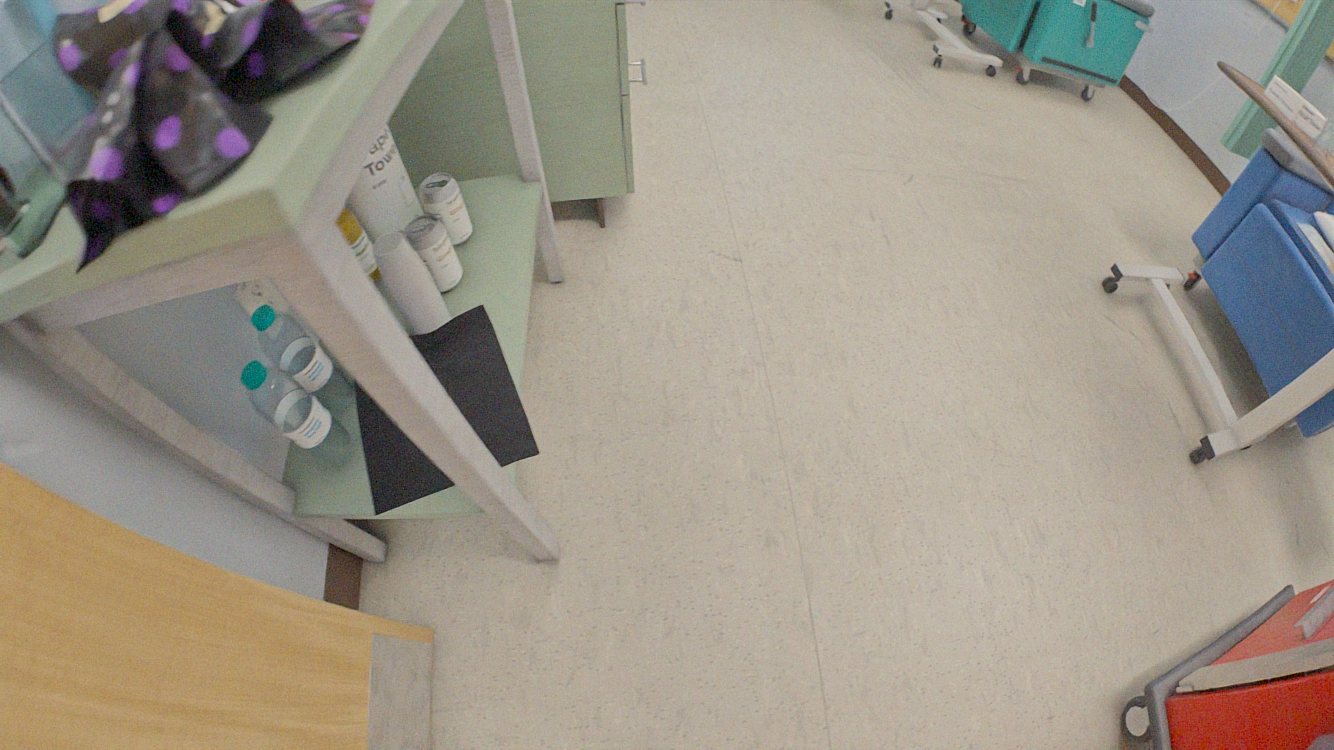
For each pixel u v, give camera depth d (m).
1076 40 1.602
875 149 1.498
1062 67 1.738
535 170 0.893
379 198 0.733
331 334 0.276
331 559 0.746
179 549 0.417
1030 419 1.000
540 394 1.023
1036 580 0.817
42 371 0.250
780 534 0.883
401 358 0.331
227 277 0.230
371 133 0.294
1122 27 1.487
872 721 0.709
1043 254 1.284
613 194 1.181
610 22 0.815
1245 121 1.230
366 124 0.286
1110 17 1.461
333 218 0.255
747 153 1.451
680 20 2.035
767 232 1.270
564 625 0.797
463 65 0.844
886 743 0.688
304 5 0.299
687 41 1.897
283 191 0.164
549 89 0.923
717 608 0.817
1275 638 0.435
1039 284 1.218
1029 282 1.219
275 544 0.607
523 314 0.749
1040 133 1.686
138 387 0.334
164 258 0.167
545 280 1.180
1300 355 0.753
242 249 0.216
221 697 0.293
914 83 1.795
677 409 1.010
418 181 1.063
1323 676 0.252
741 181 1.378
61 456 0.268
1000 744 0.665
